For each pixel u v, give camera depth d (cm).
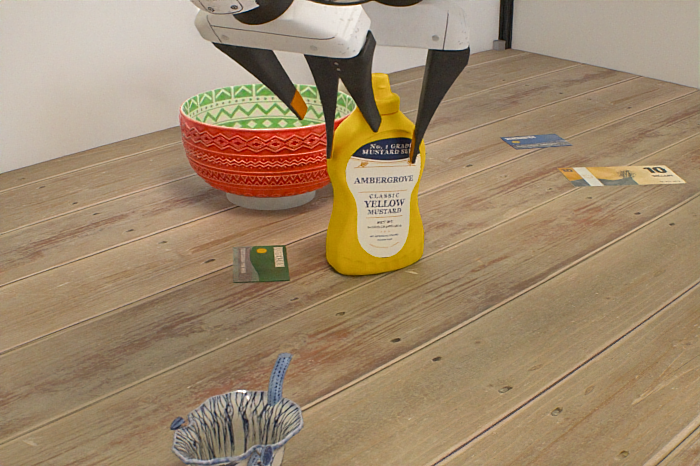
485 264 100.6
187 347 84.2
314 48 71.0
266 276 97.2
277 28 70.1
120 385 78.3
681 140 141.4
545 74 176.4
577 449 70.9
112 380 78.9
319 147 107.6
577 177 125.1
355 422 74.1
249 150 105.7
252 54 77.5
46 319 88.3
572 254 103.1
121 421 73.5
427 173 125.8
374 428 73.4
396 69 175.6
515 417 74.9
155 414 74.6
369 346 84.9
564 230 109.1
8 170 125.4
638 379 79.9
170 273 97.7
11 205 114.4
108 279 96.2
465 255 102.6
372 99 81.3
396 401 76.9
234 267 99.2
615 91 166.6
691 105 159.9
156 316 89.3
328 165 94.7
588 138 141.0
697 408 75.7
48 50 124.7
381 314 90.3
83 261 100.0
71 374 79.6
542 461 69.6
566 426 73.7
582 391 78.3
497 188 121.1
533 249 104.2
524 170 127.5
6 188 119.7
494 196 118.5
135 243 104.4
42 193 118.1
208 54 144.3
